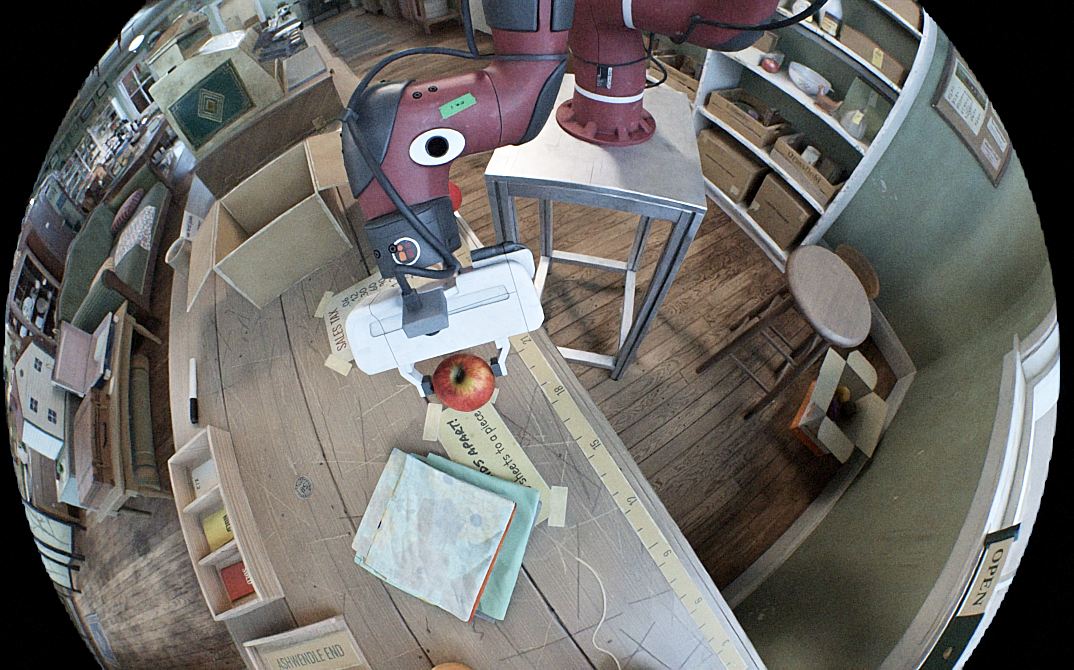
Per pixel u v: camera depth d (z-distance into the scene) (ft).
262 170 1.544
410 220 0.823
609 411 4.441
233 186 2.182
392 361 1.184
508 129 0.938
